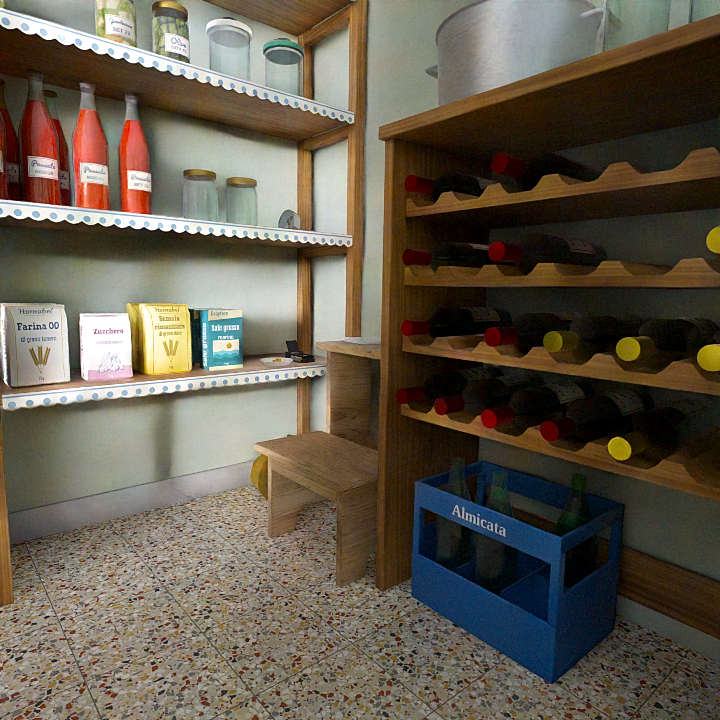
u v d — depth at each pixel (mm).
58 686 850
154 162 1440
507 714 809
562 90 764
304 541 1352
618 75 709
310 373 1486
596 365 780
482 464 1221
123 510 1477
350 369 1475
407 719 796
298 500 1407
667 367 706
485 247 1107
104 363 1174
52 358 1119
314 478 1148
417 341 1081
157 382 1211
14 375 1077
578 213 967
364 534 1174
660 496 988
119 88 1278
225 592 1120
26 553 1268
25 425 1310
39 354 1101
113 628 996
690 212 919
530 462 1196
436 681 875
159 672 884
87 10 1300
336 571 1152
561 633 872
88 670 886
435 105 1337
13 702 816
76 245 1339
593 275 774
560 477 1142
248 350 1686
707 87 744
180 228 1207
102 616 1031
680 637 978
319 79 1693
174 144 1469
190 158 1502
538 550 872
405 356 1098
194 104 1381
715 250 603
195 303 1557
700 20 609
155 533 1382
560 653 877
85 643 953
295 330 1793
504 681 877
